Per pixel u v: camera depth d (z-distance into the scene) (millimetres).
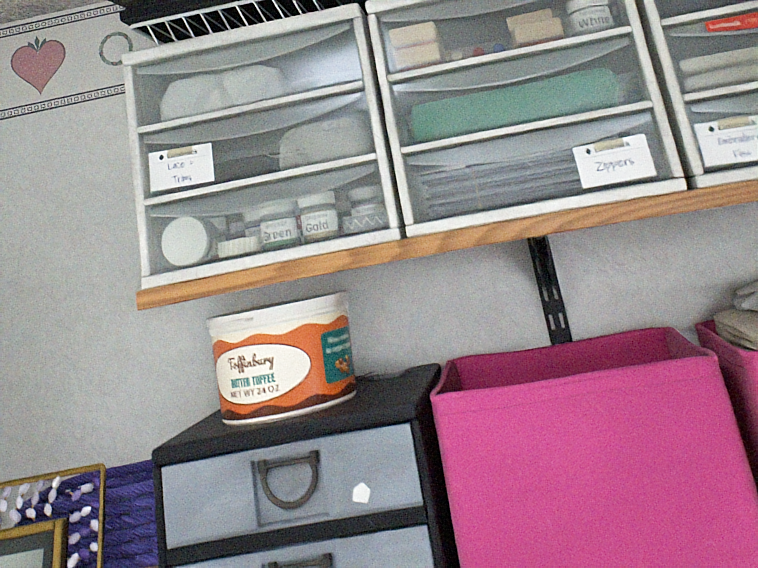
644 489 804
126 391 1181
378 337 1142
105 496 918
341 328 949
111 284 1219
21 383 1208
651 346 1061
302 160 950
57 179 1269
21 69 1319
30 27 1334
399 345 1135
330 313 940
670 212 848
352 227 921
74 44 1315
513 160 911
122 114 1276
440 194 923
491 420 835
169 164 960
